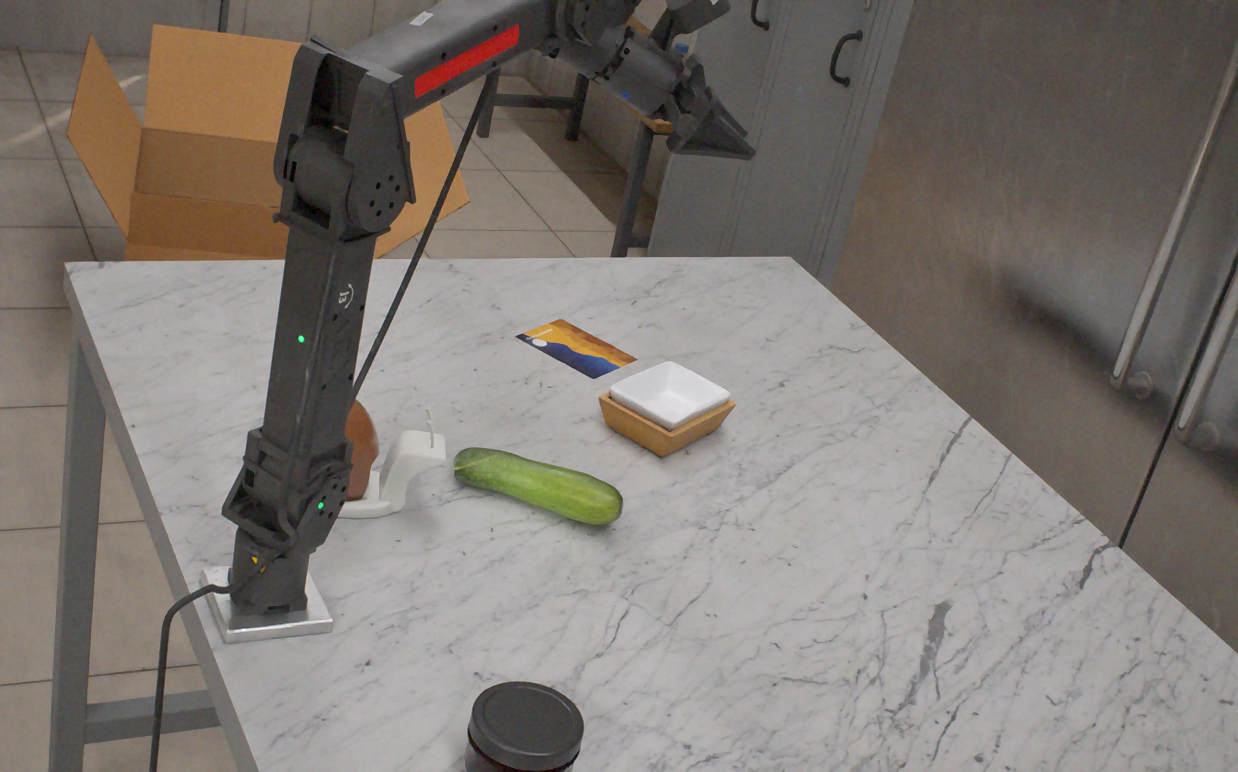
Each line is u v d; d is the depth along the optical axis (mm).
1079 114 2051
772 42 3292
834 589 1576
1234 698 1553
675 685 1395
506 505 1586
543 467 1580
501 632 1410
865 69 3019
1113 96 1998
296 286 1242
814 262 3188
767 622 1505
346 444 1325
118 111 3470
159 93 3650
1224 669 1594
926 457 1851
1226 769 1451
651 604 1492
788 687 1425
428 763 1248
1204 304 1881
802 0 3193
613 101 4927
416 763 1245
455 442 1668
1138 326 1903
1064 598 1648
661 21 1411
